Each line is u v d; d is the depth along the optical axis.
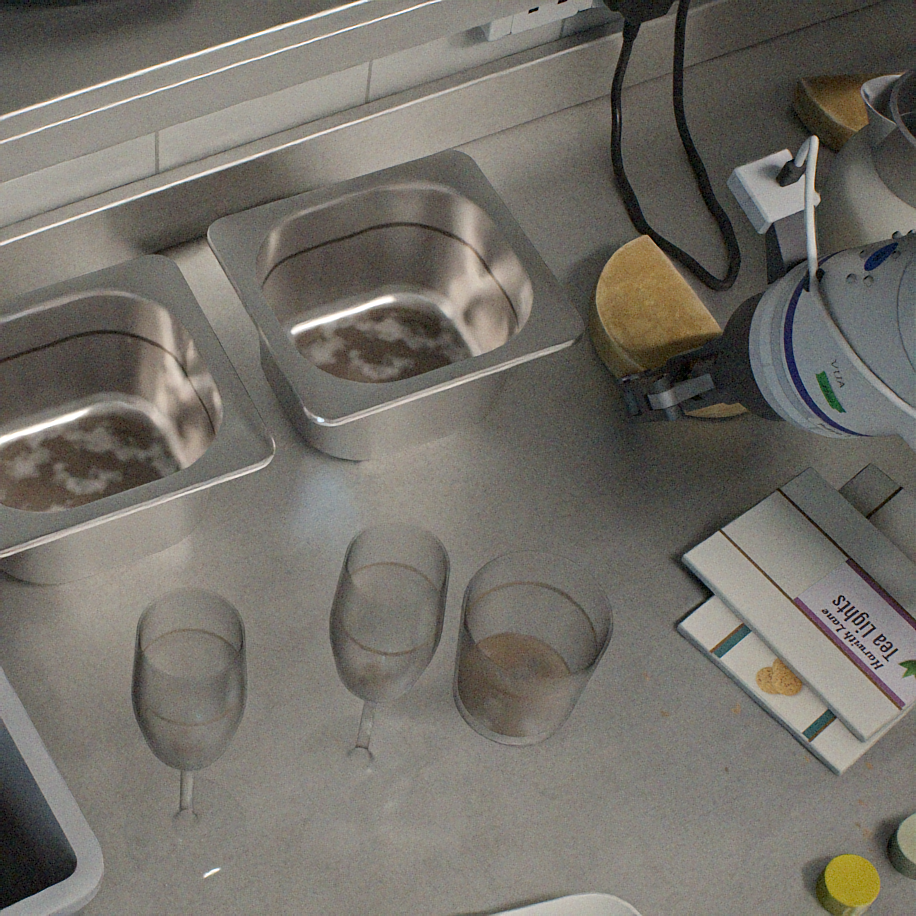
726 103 1.367
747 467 1.190
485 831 1.050
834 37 1.411
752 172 1.031
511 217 1.164
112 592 1.127
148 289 1.125
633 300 1.226
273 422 1.198
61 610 1.119
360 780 1.065
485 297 1.200
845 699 1.085
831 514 1.156
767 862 1.044
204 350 1.102
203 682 1.096
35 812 0.952
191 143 1.224
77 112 0.704
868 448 1.201
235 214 1.159
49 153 0.715
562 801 1.061
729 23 1.365
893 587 1.128
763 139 1.348
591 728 1.087
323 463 1.182
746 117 1.360
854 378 0.945
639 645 1.118
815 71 1.389
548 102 1.340
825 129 1.335
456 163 1.188
